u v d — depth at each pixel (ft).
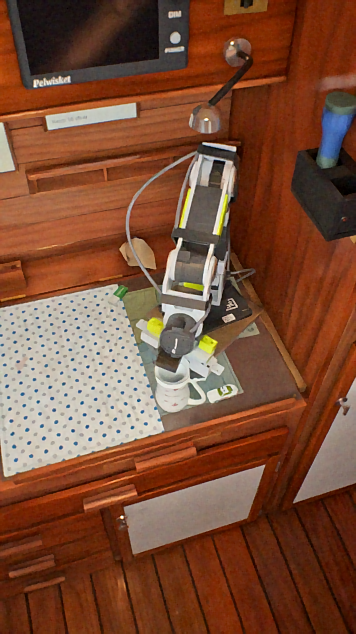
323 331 3.497
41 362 4.038
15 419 3.733
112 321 4.304
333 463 5.187
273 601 5.592
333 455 5.003
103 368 4.012
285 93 3.262
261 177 3.906
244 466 4.472
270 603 5.583
